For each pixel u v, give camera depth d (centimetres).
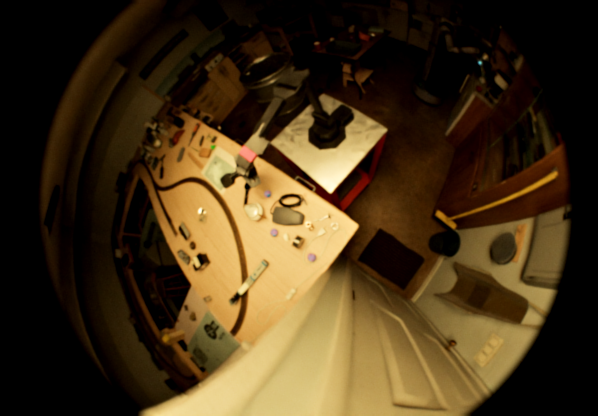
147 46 78.0
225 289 75.8
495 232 63.4
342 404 9.3
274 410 7.0
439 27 53.6
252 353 13.8
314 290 43.2
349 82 203.2
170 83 162.7
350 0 150.5
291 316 26.1
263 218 77.4
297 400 9.4
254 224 78.1
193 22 105.1
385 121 177.2
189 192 97.4
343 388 12.4
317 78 220.5
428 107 163.5
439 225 139.1
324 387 11.9
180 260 89.4
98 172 116.2
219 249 81.3
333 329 29.8
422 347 36.5
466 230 106.9
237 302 72.6
